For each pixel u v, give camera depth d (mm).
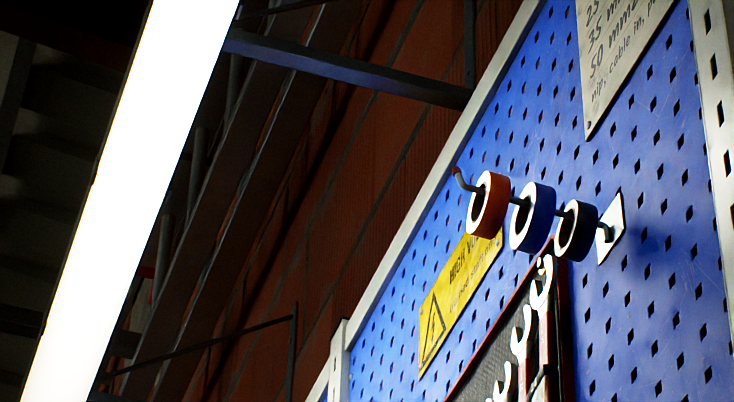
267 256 3352
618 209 1549
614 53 1644
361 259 2628
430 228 2126
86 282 2397
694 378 1329
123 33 5472
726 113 1353
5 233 6423
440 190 2122
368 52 2905
